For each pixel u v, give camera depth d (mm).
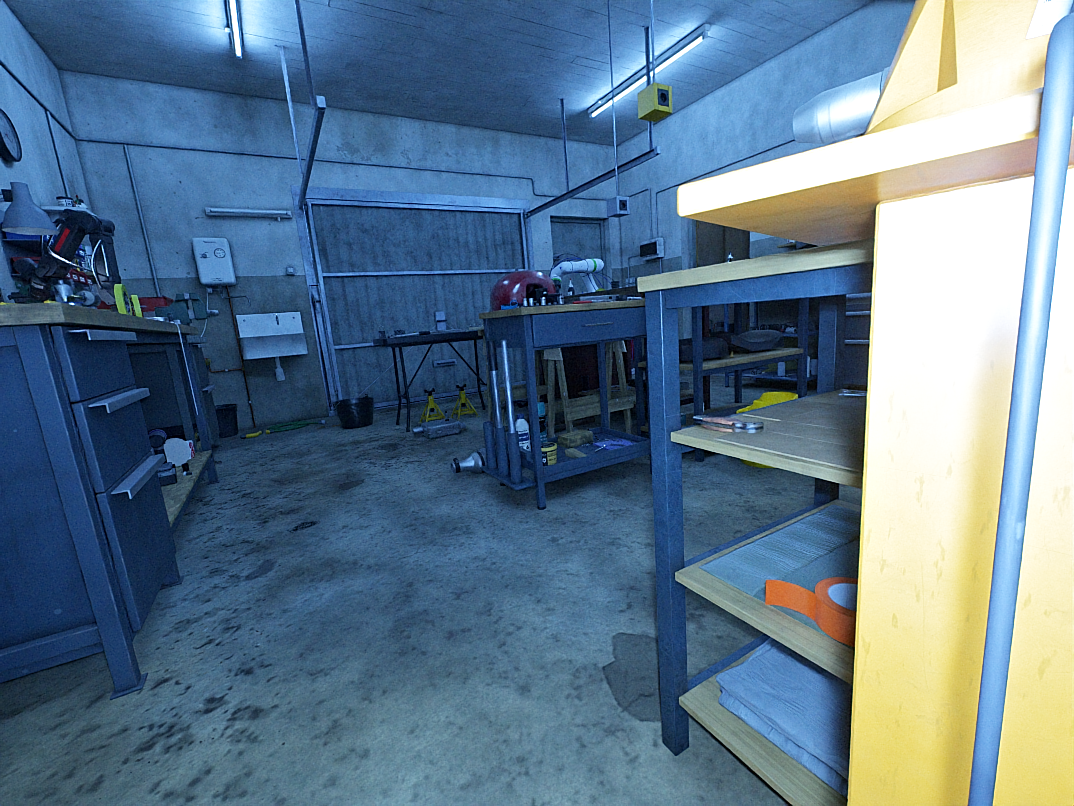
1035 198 103
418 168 4835
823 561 773
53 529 1039
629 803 767
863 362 3472
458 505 2099
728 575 746
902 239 194
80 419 1050
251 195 4171
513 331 1943
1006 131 128
